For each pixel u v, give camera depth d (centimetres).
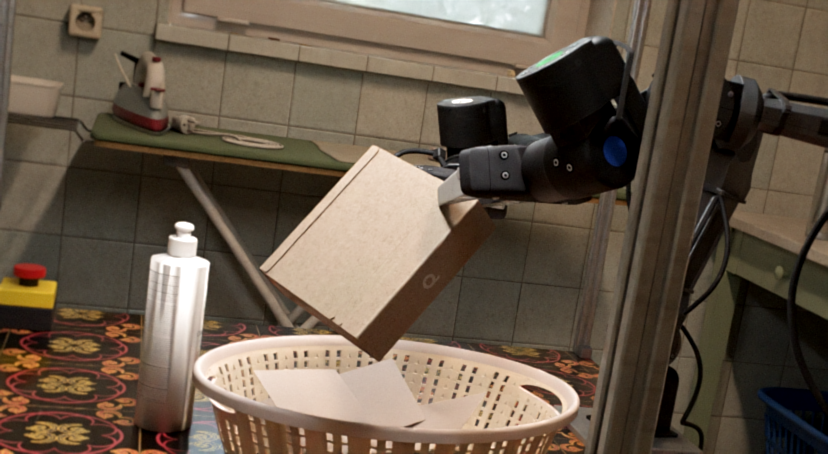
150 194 274.1
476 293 300.1
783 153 313.0
